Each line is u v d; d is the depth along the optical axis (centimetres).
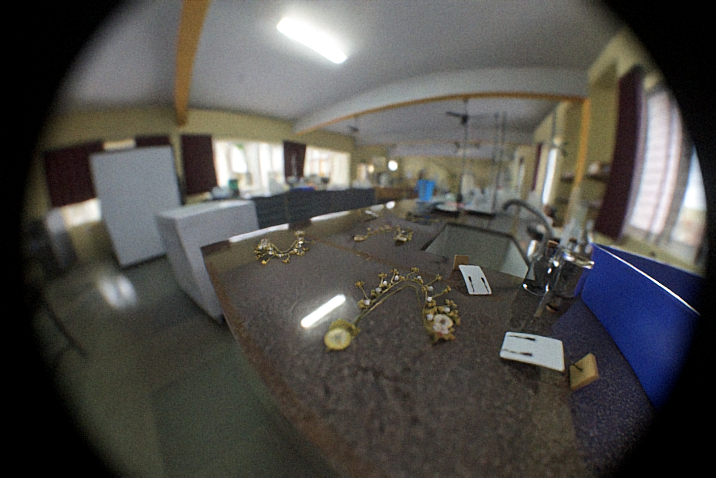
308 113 474.2
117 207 134.9
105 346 52.3
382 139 743.4
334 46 188.4
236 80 234.3
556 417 6.6
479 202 106.4
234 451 39.3
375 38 171.2
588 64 83.7
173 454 26.7
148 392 45.4
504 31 108.2
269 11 104.4
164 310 107.5
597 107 108.9
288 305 22.1
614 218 87.4
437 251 69.3
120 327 72.9
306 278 29.0
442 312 21.3
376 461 6.9
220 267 30.5
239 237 49.1
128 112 166.4
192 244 83.2
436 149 929.6
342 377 13.2
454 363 14.0
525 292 23.8
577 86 116.8
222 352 87.4
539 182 363.0
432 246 57.2
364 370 14.0
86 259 153.2
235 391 66.4
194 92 224.7
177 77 127.6
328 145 715.7
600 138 123.1
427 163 674.5
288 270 31.3
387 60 224.3
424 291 26.0
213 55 148.9
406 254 39.7
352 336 17.9
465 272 27.5
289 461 41.5
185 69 120.5
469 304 22.4
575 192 179.7
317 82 297.2
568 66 109.1
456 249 78.5
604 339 11.0
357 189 428.5
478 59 178.6
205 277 93.3
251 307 20.9
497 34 117.3
